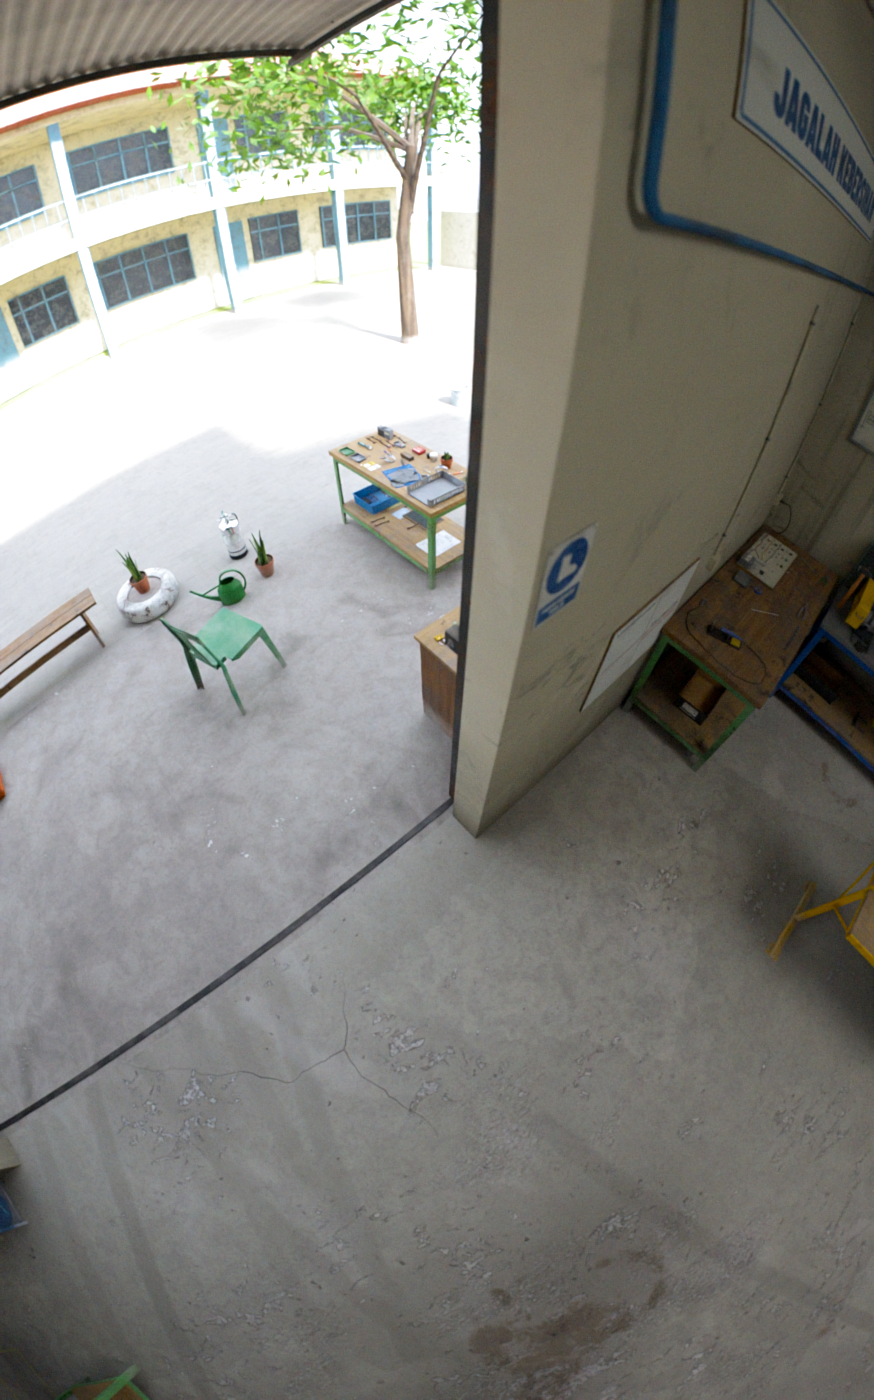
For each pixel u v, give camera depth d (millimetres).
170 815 2837
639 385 859
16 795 2871
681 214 554
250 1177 1708
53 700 3334
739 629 2524
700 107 367
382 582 3924
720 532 2224
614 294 625
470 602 1530
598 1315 1195
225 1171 1713
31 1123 1673
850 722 2906
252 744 3119
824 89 352
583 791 2916
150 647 3603
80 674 3472
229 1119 1883
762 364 1223
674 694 3059
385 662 3473
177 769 3015
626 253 568
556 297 626
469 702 1789
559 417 788
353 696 3318
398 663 3467
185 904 2533
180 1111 1878
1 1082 1777
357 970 2366
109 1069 1957
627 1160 1738
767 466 2136
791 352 1342
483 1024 2204
